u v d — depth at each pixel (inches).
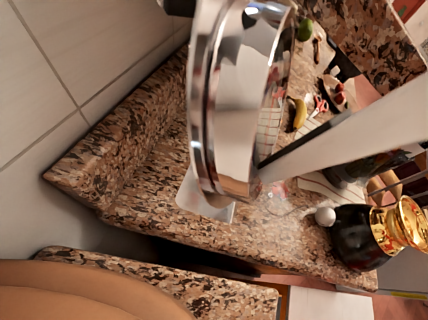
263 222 12.84
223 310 8.79
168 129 11.23
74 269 5.68
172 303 6.86
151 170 9.86
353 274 16.46
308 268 13.76
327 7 5.10
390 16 5.04
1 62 3.69
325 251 15.42
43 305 4.11
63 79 4.97
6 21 3.53
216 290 8.93
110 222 8.50
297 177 16.57
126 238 14.13
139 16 6.63
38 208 5.80
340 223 15.23
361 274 17.13
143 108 7.77
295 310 16.81
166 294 7.44
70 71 5.06
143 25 6.99
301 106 19.19
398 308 78.35
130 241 15.27
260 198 13.44
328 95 25.82
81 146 6.07
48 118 5.00
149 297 6.37
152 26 7.49
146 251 22.18
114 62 6.38
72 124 5.77
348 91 31.69
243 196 2.06
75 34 4.81
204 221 10.52
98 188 6.92
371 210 14.53
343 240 14.70
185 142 11.58
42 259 6.20
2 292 3.95
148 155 10.04
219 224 10.96
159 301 6.51
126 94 7.62
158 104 8.78
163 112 9.64
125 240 14.09
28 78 4.22
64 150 5.87
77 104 5.66
